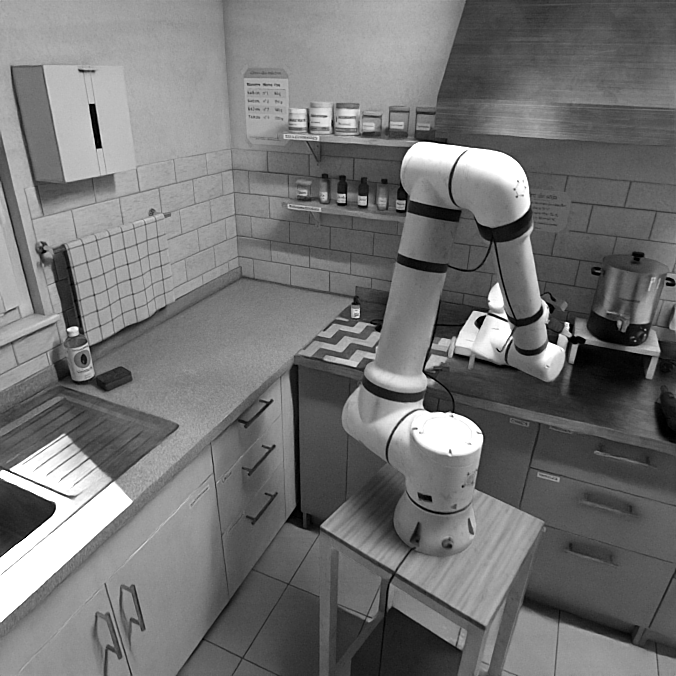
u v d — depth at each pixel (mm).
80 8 1509
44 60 1443
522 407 1600
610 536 1684
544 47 1416
